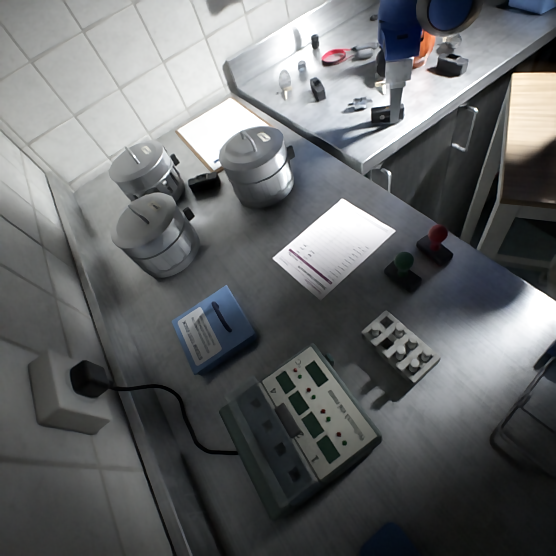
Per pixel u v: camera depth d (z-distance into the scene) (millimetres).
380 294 593
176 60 987
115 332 613
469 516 404
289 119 952
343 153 823
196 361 580
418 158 957
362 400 506
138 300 724
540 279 1383
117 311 696
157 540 377
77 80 879
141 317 697
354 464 464
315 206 744
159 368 622
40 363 375
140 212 683
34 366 375
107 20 837
